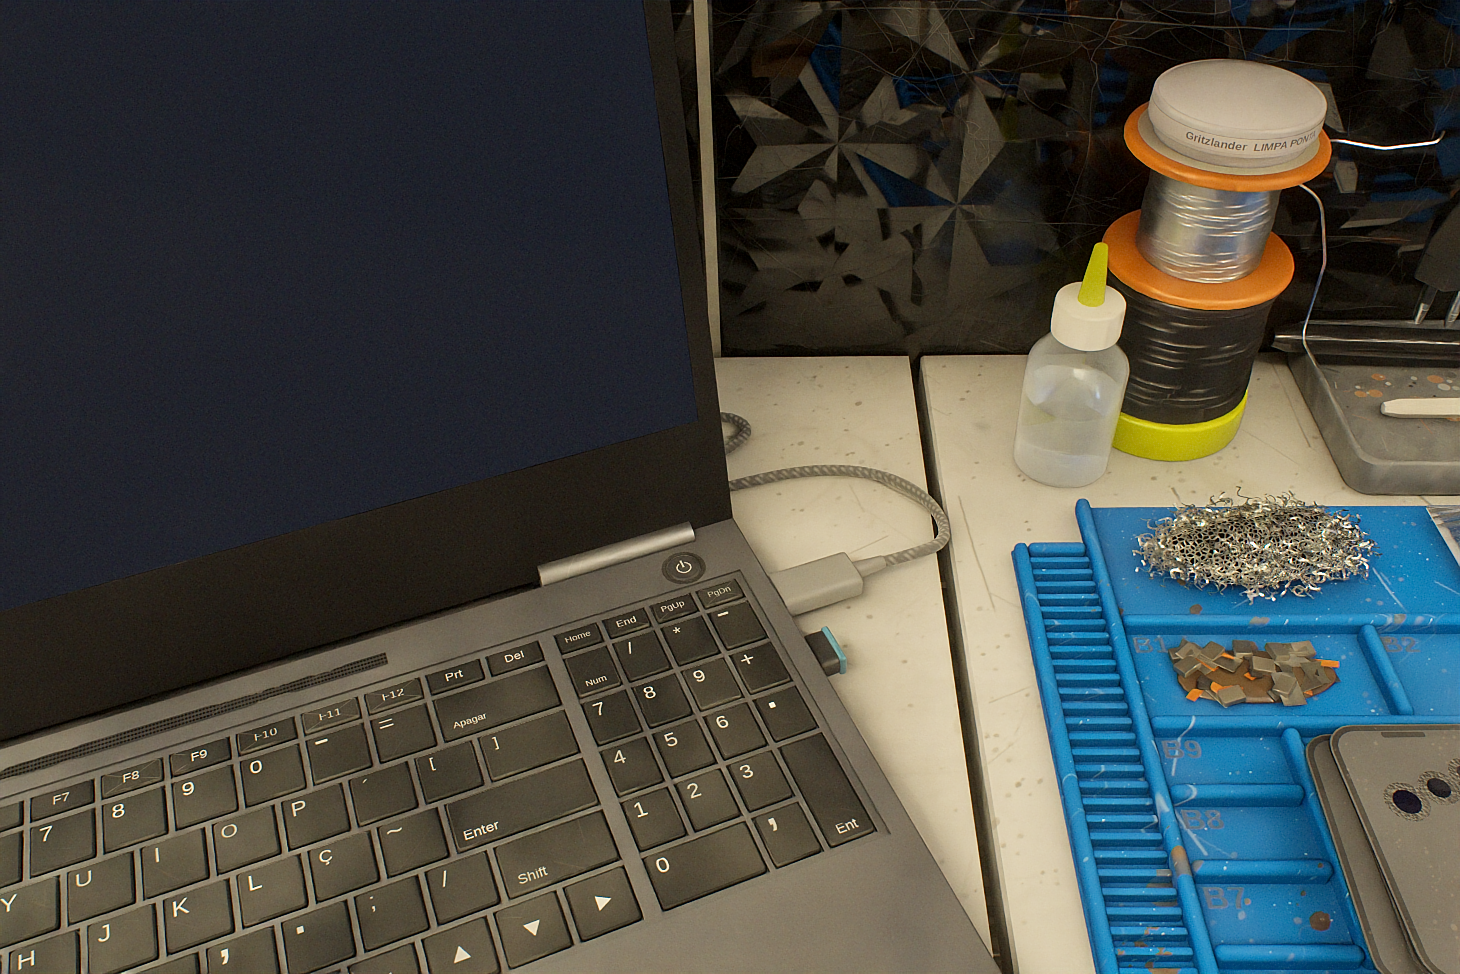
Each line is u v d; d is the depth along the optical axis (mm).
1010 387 506
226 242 329
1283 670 389
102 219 316
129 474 347
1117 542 436
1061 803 362
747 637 388
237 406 349
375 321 353
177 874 332
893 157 466
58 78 299
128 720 370
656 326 385
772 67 443
